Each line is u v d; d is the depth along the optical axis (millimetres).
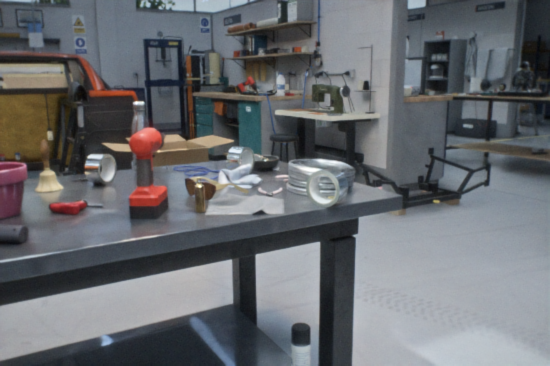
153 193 1241
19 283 1064
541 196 4583
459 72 9176
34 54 3955
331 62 5212
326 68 5301
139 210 1241
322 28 5283
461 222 3812
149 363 1728
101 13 8552
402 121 4546
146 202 1235
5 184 1230
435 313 2371
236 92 6398
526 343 2100
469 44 8907
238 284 2107
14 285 1060
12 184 1250
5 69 3842
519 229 3626
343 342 1537
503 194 4673
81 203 1328
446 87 9654
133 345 1839
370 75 4582
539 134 9151
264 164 1816
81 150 3882
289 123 5421
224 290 2650
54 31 8309
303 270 2909
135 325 2287
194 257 1253
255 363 1728
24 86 3900
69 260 1032
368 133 4824
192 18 9391
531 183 5123
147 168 1237
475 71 9032
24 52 3985
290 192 1512
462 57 9142
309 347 1543
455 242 3363
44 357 1779
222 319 2042
